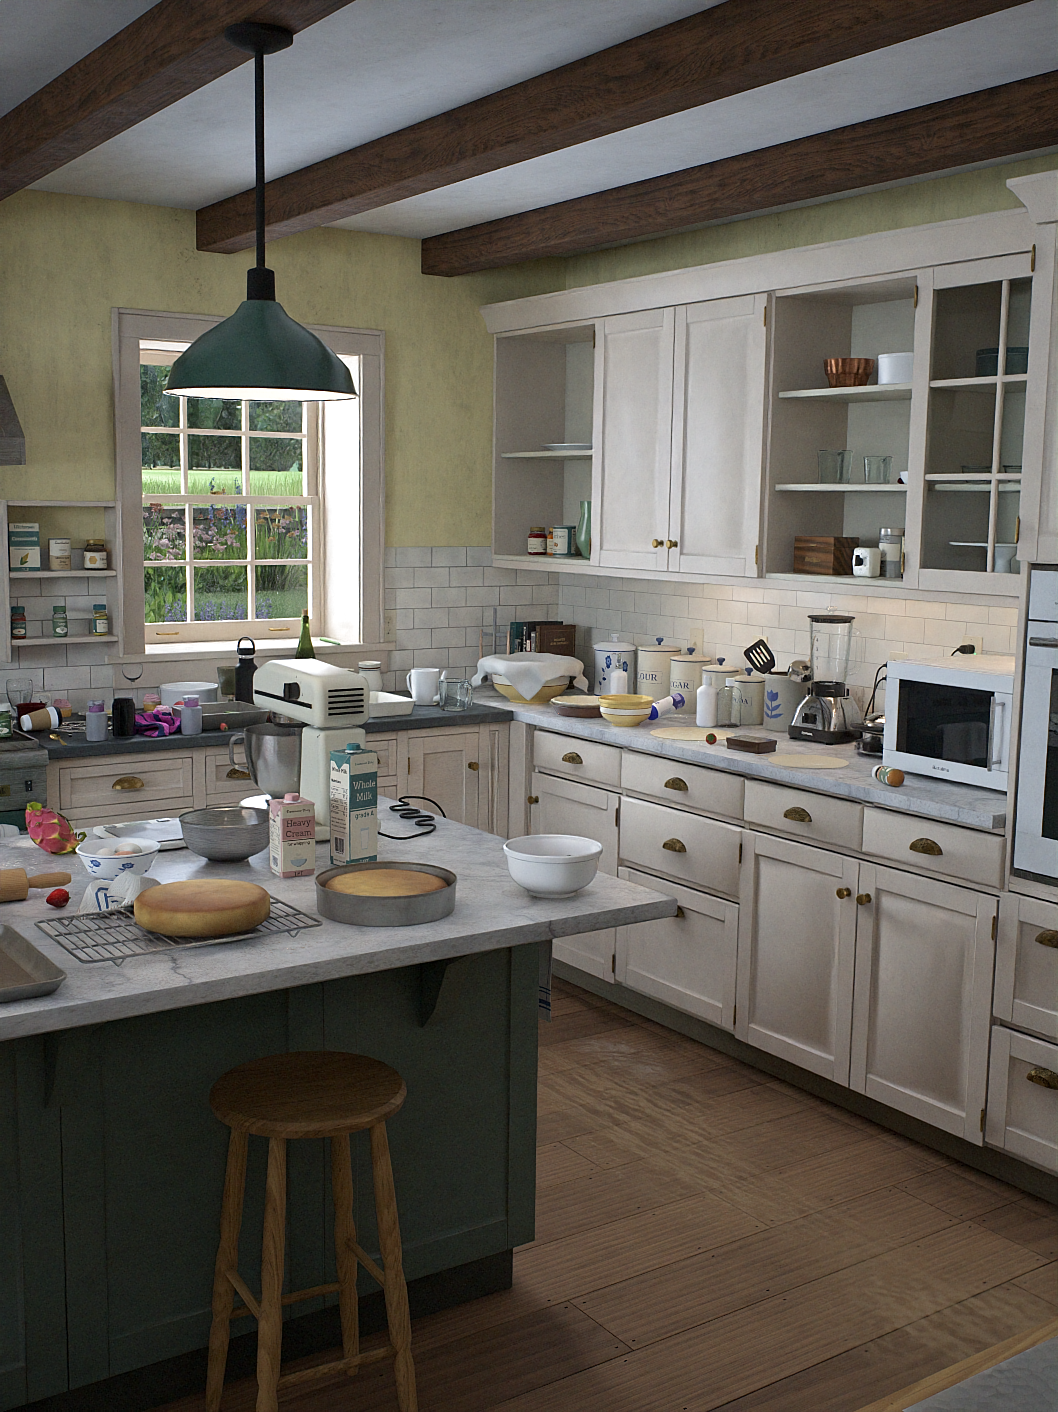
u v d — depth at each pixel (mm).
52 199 4643
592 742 4782
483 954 2762
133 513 4890
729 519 4565
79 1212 2524
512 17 2906
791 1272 3180
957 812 3541
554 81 3243
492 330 5559
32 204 4611
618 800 4667
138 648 4954
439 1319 2977
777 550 4496
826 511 4592
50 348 4694
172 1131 2613
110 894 2540
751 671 4842
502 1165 3034
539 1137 3840
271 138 3912
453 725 4944
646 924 4605
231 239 4694
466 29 2984
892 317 4425
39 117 3471
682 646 5310
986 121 3347
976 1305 3058
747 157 3980
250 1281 2736
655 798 4546
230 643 5351
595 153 4027
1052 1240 3335
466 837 3147
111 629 4865
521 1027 3008
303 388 2565
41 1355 2516
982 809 3519
